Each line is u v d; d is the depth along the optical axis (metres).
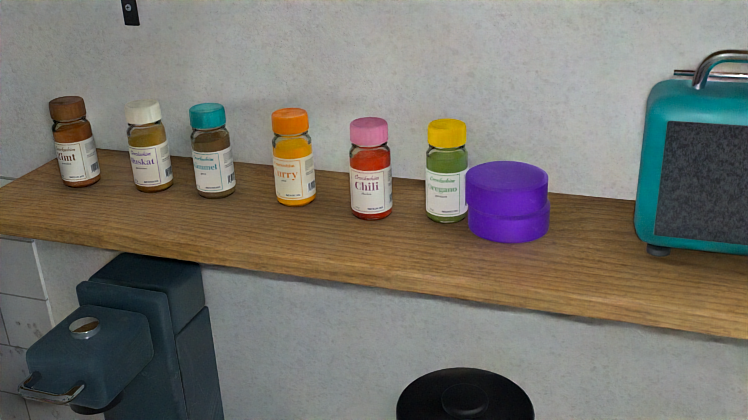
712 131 0.671
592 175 0.871
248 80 0.958
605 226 0.808
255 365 1.147
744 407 0.928
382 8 0.869
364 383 1.096
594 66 0.822
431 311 1.012
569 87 0.839
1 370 1.327
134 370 0.948
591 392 0.986
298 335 1.098
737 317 0.652
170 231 0.831
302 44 0.916
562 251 0.763
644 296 0.685
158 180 0.917
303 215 0.856
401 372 1.068
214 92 0.980
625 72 0.815
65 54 1.028
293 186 0.862
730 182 0.683
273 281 1.073
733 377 0.917
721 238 0.706
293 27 0.911
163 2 0.951
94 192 0.932
